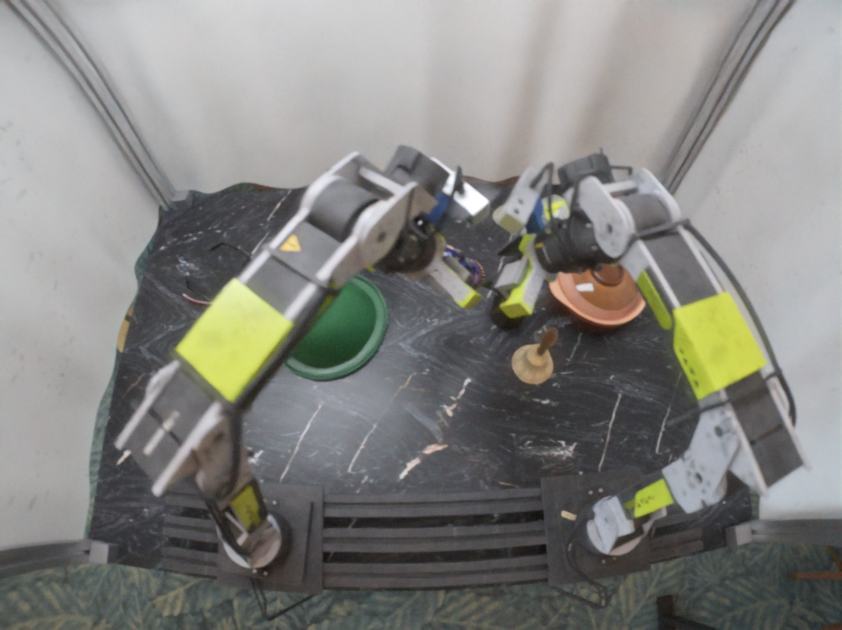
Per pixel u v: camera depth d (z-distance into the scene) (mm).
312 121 905
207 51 707
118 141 827
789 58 590
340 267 345
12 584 1332
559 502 680
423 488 748
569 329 893
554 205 581
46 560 537
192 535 654
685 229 378
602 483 694
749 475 277
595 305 836
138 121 826
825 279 578
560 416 810
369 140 976
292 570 622
